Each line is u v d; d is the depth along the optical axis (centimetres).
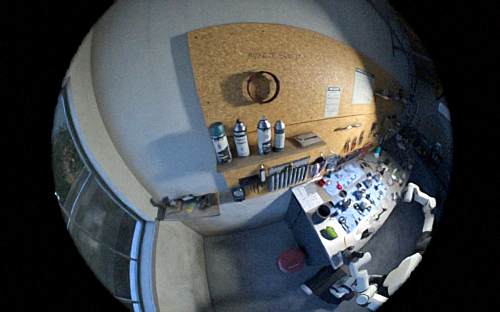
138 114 43.4
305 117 66.4
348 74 54.2
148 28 20.7
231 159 58.5
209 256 120.5
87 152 21.8
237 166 54.9
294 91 55.8
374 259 57.3
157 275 34.9
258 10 30.5
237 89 49.6
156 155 59.5
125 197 46.7
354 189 92.1
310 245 85.3
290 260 82.9
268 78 49.6
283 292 71.7
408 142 122.9
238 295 72.5
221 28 31.8
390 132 130.7
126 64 26.2
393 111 97.1
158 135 53.7
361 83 59.5
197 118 55.6
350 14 26.4
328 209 75.0
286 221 148.2
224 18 30.9
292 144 64.3
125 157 52.2
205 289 71.8
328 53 45.1
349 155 102.1
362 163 115.3
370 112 80.3
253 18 33.2
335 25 35.4
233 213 116.3
